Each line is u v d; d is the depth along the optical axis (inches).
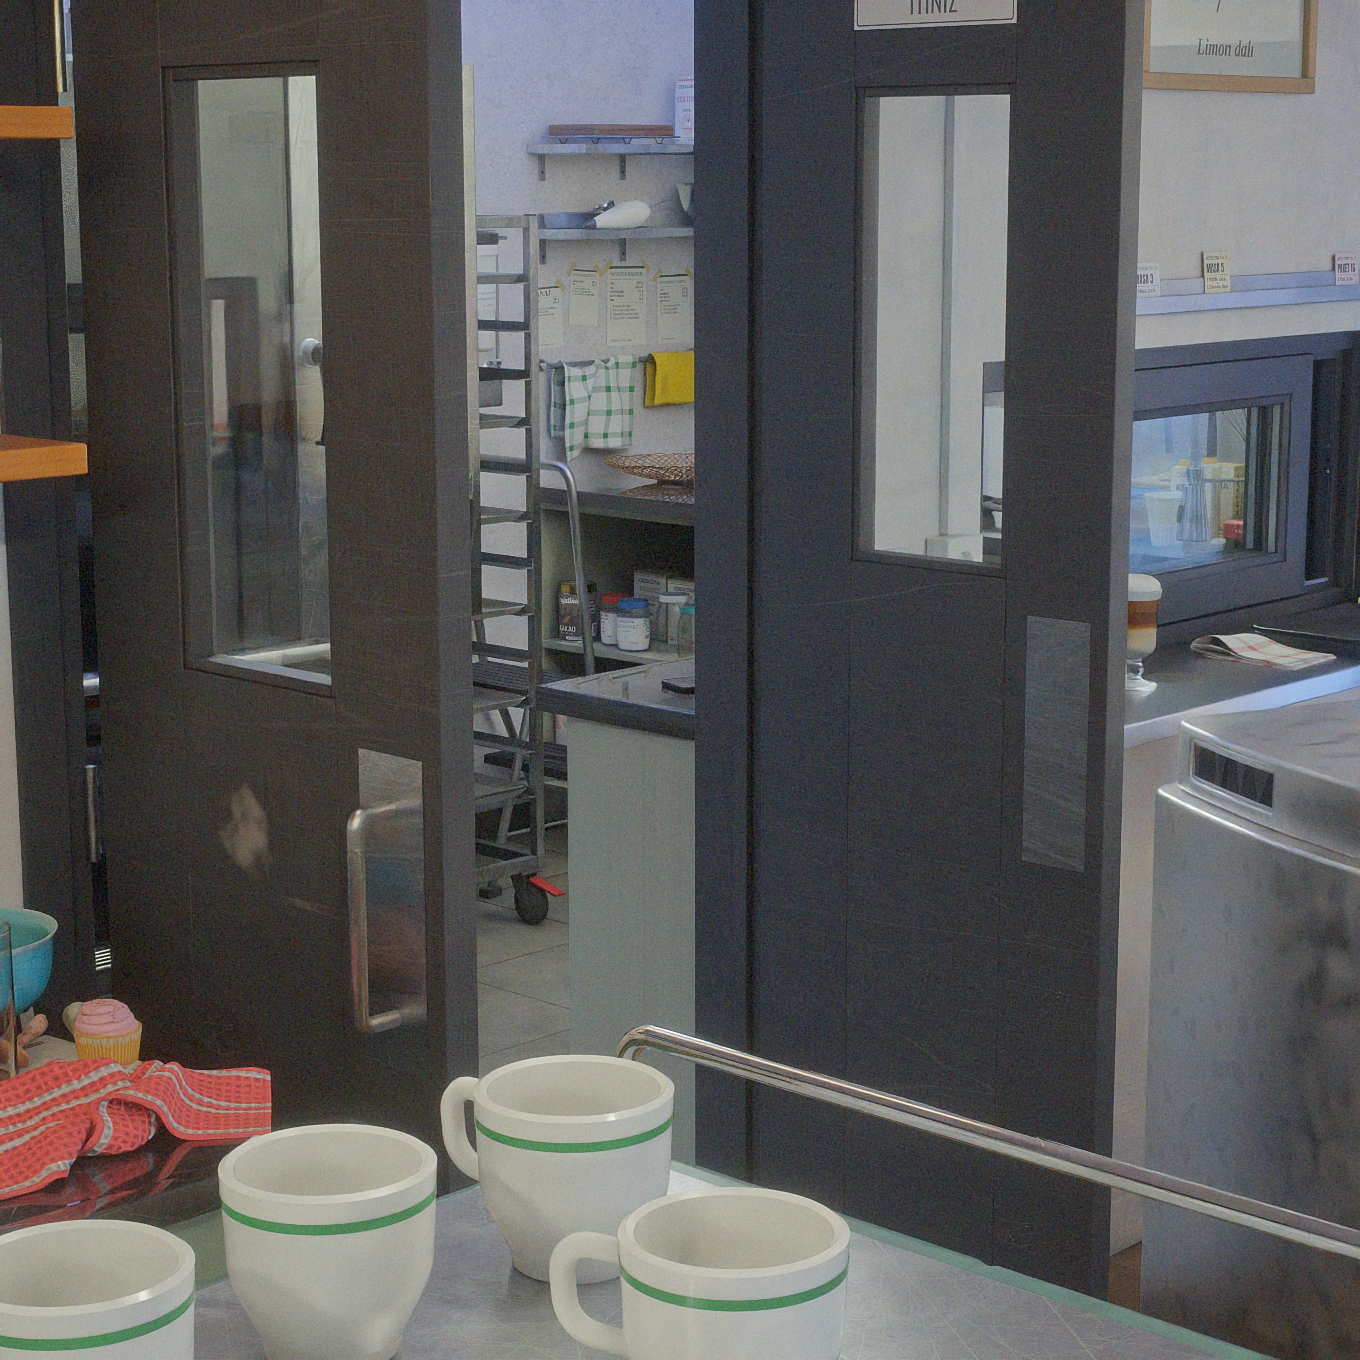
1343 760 135.68
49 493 108.67
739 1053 34.59
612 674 174.94
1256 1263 138.55
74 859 112.07
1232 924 138.31
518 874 247.13
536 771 245.70
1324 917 131.32
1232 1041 139.08
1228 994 139.12
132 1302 26.24
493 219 233.58
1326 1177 132.90
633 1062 33.11
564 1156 31.24
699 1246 28.99
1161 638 172.90
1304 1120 134.00
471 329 213.61
